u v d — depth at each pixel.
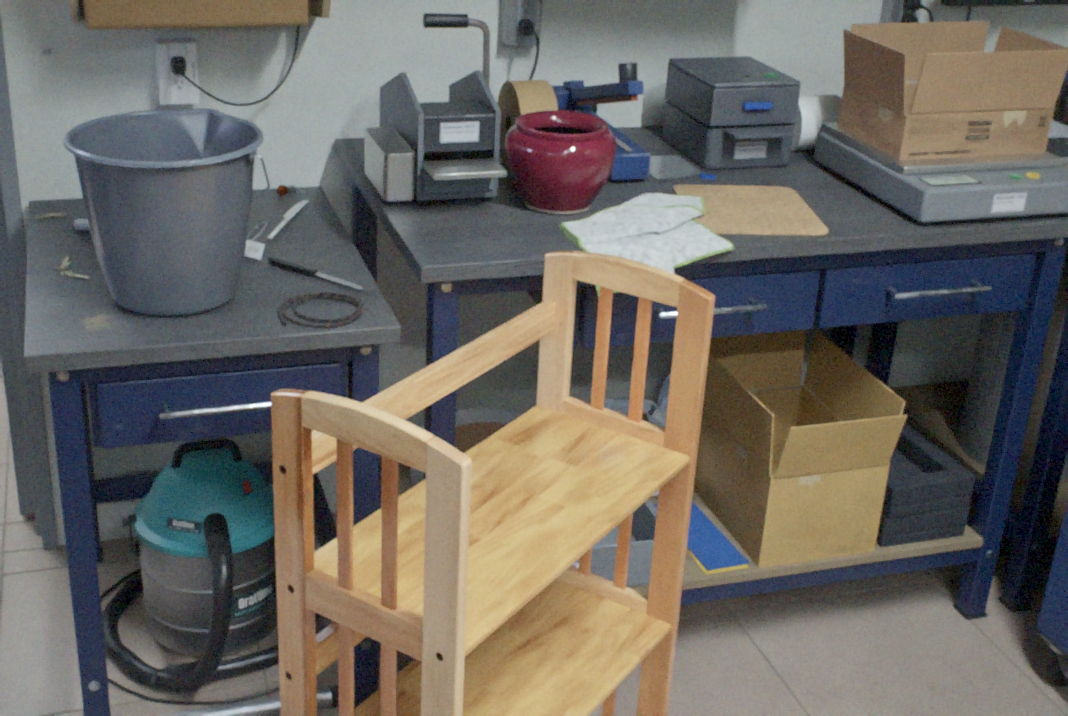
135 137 2.292
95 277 2.344
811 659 2.773
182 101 2.670
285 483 1.651
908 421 3.362
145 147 2.305
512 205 2.479
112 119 2.258
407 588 1.710
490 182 2.455
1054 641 2.662
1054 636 2.661
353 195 2.840
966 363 3.590
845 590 3.005
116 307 2.230
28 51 2.593
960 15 3.159
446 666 1.597
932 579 3.060
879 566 2.792
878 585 3.029
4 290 2.895
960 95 2.504
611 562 2.587
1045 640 2.868
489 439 2.078
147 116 2.294
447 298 2.250
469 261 2.210
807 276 2.445
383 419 1.524
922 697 2.678
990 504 2.812
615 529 2.807
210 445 2.627
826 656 2.785
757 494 2.683
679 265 2.295
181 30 2.660
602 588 2.238
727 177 2.696
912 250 2.494
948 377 3.591
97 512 2.967
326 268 2.430
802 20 3.045
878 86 2.564
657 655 2.219
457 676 1.596
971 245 2.529
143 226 2.097
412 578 1.730
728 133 2.684
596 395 2.124
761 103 2.690
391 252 2.980
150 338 2.126
